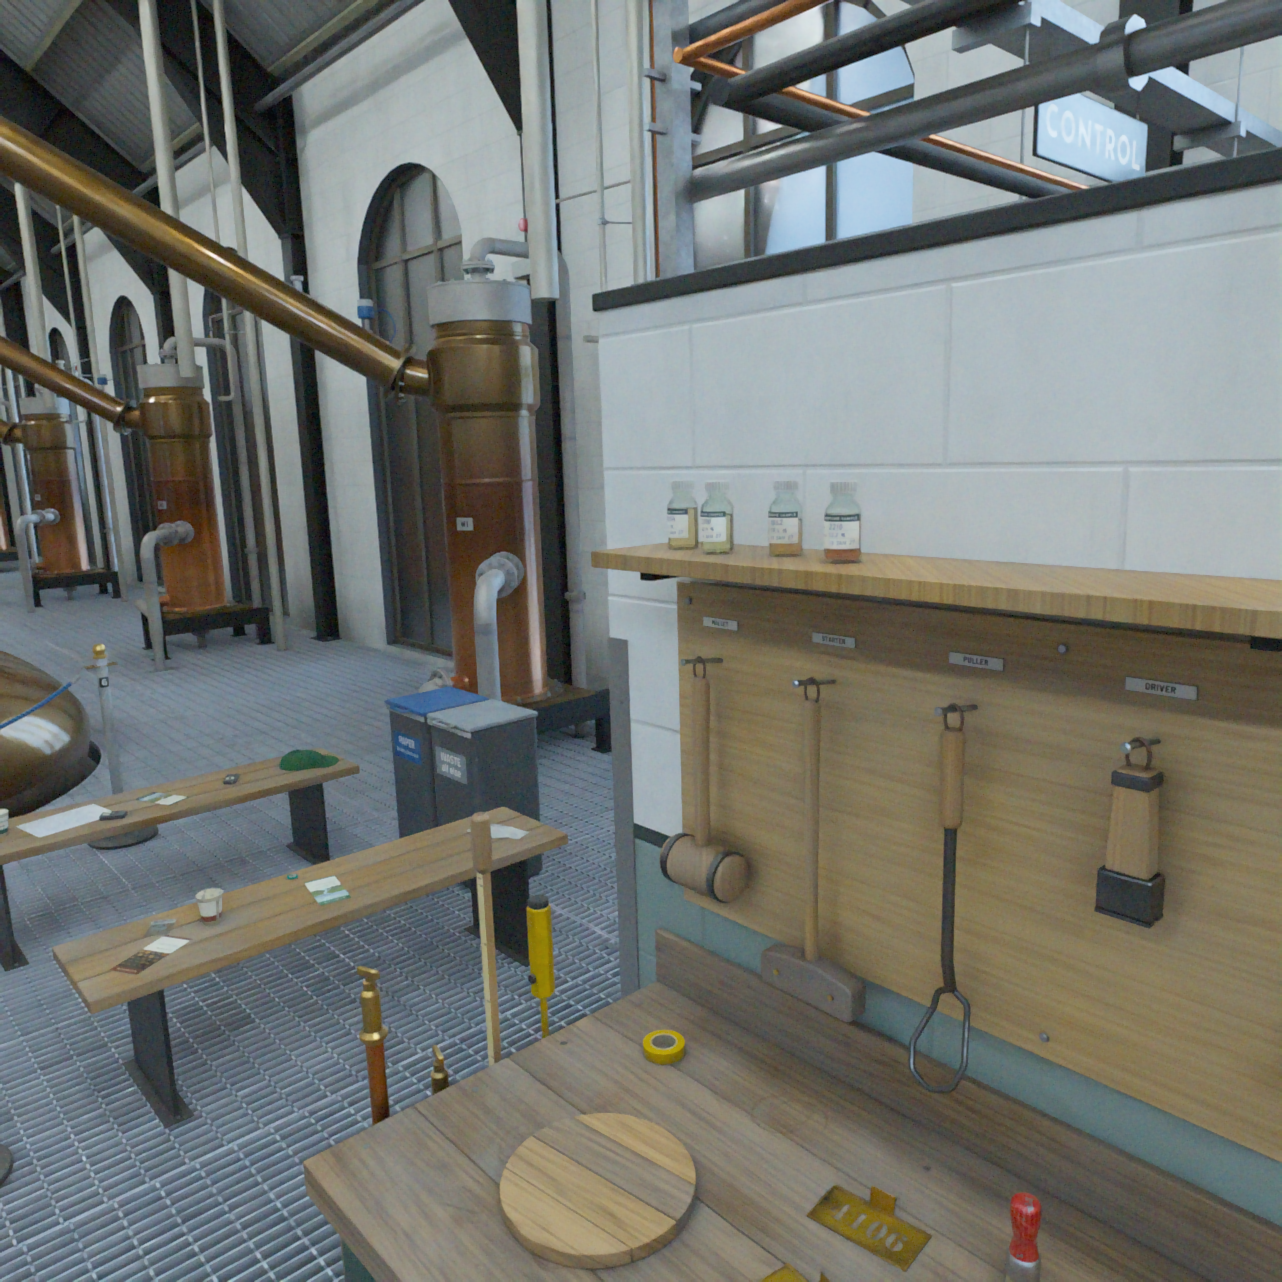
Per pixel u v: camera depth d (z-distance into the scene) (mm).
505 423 5532
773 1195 1285
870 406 1334
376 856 3508
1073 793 1179
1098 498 1129
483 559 5633
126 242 5323
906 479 1309
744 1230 1230
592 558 1502
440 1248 1216
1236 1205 1114
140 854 4771
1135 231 1059
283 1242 2386
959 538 1265
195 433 9517
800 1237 1216
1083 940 1196
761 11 1516
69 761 5830
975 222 1180
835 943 1489
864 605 1362
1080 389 1126
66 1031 3300
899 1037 1453
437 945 3787
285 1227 2431
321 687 8141
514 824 3770
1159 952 1130
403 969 3662
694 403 1573
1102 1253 1179
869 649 1366
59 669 9190
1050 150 2424
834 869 1470
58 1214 2482
